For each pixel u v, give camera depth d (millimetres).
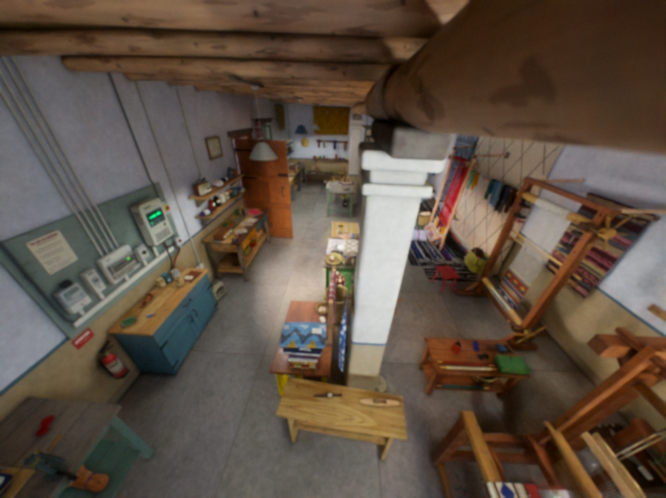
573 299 2825
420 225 6083
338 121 8065
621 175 2383
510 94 237
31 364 1560
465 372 2110
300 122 8195
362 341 1825
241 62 1608
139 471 1801
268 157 2286
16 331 1477
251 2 615
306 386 1898
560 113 195
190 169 3132
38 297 1570
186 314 2582
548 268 3154
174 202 2863
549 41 175
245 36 1072
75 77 1732
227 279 3897
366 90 2606
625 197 2340
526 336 2664
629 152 2321
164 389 2344
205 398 2288
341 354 1955
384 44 1054
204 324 2947
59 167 1667
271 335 2964
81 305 1784
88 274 1835
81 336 1870
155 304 2379
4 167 1385
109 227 2047
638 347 978
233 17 642
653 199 2119
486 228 4560
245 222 4079
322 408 1760
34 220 1544
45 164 1572
